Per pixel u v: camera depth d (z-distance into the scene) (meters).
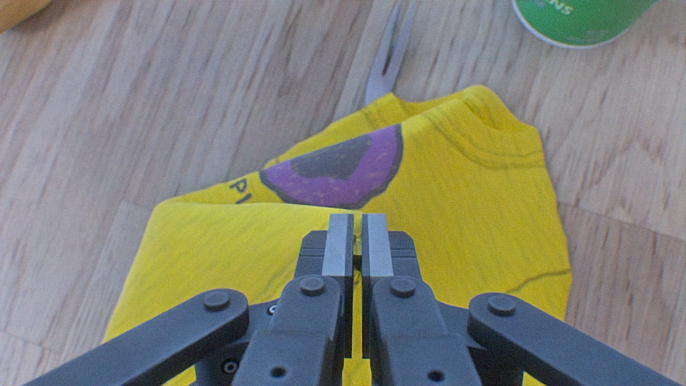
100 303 0.249
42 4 0.271
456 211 0.236
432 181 0.233
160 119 0.262
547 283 0.231
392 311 0.095
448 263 0.234
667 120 0.244
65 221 0.257
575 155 0.244
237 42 0.266
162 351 0.084
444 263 0.234
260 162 0.255
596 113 0.247
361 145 0.228
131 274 0.225
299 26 0.265
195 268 0.199
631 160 0.242
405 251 0.127
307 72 0.261
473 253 0.235
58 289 0.251
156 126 0.262
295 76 0.261
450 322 0.099
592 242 0.237
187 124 0.261
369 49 0.261
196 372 0.098
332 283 0.104
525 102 0.250
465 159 0.236
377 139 0.229
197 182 0.255
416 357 0.075
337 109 0.257
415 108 0.251
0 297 0.253
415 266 0.120
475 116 0.235
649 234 0.236
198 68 0.265
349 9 0.265
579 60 0.252
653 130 0.244
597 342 0.085
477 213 0.237
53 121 0.266
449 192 0.236
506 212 0.238
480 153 0.237
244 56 0.265
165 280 0.209
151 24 0.271
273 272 0.174
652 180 0.240
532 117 0.249
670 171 0.240
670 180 0.239
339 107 0.257
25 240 0.257
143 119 0.263
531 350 0.084
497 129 0.238
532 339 0.086
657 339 0.228
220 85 0.263
